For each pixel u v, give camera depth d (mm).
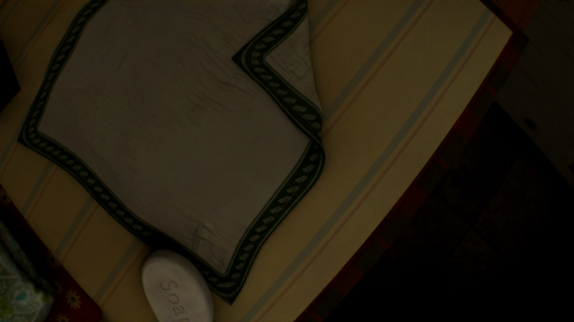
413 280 1124
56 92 328
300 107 325
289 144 329
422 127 329
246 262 327
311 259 329
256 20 333
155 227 329
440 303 1063
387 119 330
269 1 333
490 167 1126
